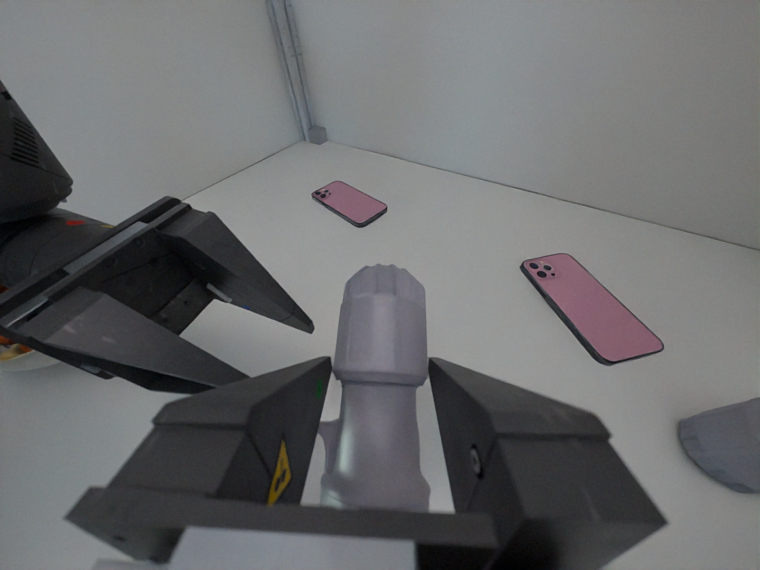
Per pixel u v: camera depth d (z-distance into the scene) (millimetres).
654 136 360
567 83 377
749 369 265
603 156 406
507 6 362
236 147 613
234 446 58
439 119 518
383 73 524
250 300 168
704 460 208
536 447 55
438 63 456
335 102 639
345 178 585
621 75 342
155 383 145
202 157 563
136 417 272
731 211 362
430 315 333
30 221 148
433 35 434
